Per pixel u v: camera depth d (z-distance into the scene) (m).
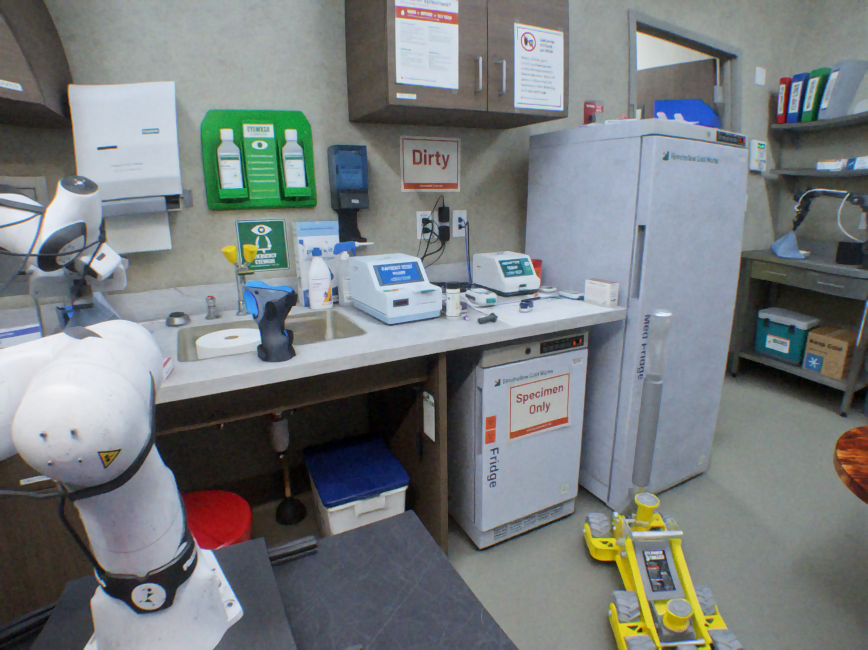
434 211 2.054
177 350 1.307
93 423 0.363
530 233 2.167
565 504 1.892
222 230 1.702
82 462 0.358
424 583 0.687
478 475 1.670
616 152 1.684
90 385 0.374
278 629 0.573
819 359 2.760
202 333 1.563
